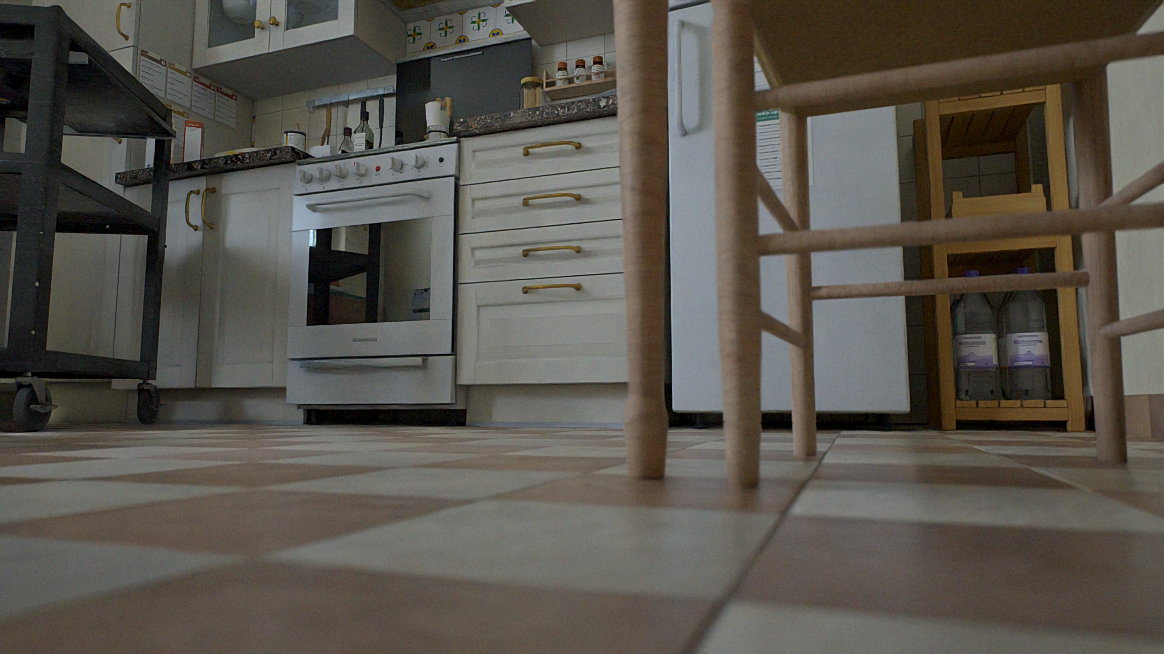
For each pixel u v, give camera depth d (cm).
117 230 241.3
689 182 186.7
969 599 23.7
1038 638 19.8
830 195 173.8
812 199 175.1
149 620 21.6
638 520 40.0
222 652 18.8
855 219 171.3
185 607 23.0
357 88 306.9
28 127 178.1
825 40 71.9
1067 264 167.2
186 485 58.0
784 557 30.2
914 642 19.5
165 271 255.2
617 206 198.3
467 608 22.8
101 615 22.1
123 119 225.4
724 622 21.3
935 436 141.0
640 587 25.4
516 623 21.3
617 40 66.4
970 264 206.0
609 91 200.3
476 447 108.3
